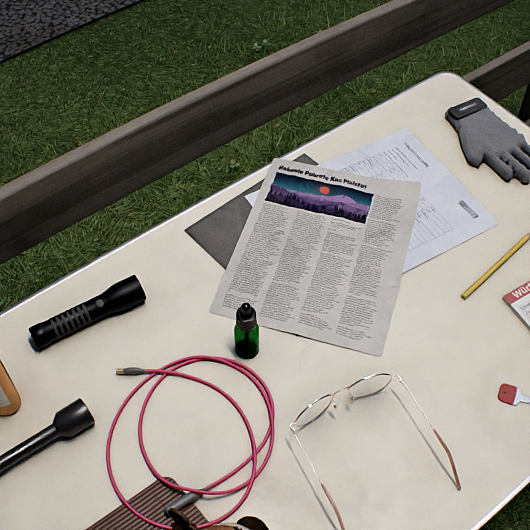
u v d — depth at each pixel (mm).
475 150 1063
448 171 1057
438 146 1094
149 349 883
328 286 934
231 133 1125
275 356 877
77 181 987
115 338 893
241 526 631
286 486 778
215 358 868
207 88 1044
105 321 908
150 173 1069
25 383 854
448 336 891
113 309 898
